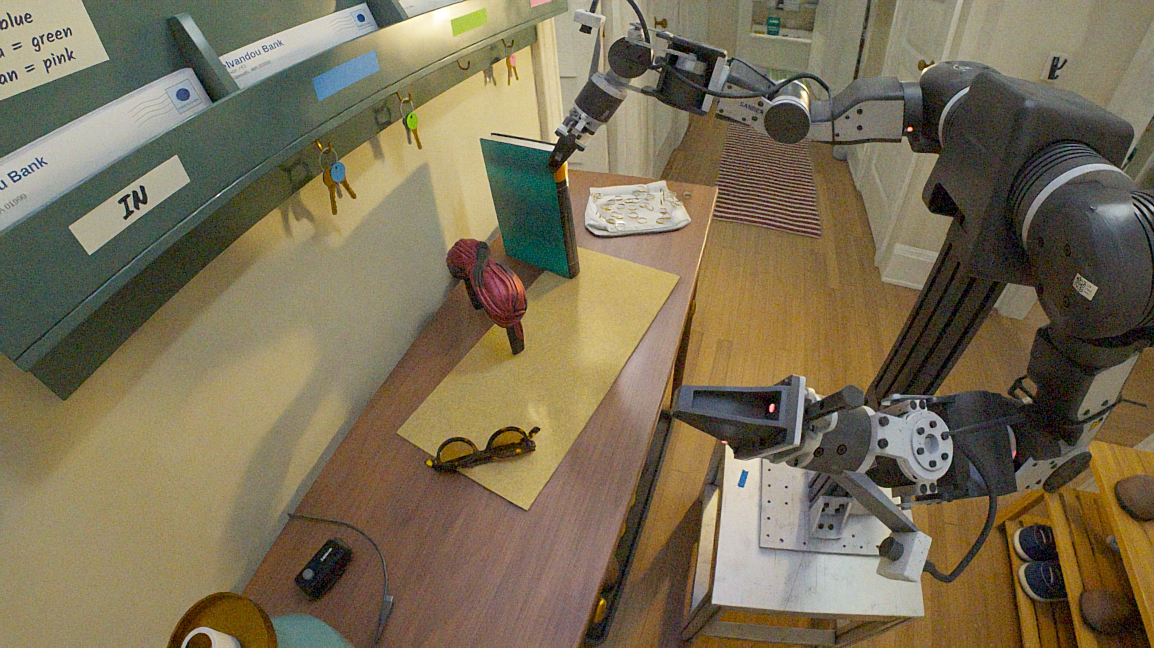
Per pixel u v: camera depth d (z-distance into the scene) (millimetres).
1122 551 620
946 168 382
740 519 809
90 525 296
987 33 1129
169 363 370
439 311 786
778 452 320
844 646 860
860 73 2608
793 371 1630
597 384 649
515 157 700
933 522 1151
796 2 4464
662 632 1056
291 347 530
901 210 1774
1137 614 611
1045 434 303
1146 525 630
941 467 277
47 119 220
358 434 614
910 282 1893
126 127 264
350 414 659
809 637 887
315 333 567
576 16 523
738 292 1954
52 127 225
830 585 693
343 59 417
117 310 304
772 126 520
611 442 586
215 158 317
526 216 774
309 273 538
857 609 654
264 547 511
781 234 2243
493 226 975
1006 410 322
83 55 230
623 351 689
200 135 298
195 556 409
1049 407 321
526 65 941
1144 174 1707
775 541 760
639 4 1586
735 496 844
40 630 247
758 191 2548
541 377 665
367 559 484
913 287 1898
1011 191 292
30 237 196
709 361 1698
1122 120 236
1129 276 184
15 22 184
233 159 334
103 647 299
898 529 295
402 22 479
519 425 609
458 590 459
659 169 2623
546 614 438
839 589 685
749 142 3052
